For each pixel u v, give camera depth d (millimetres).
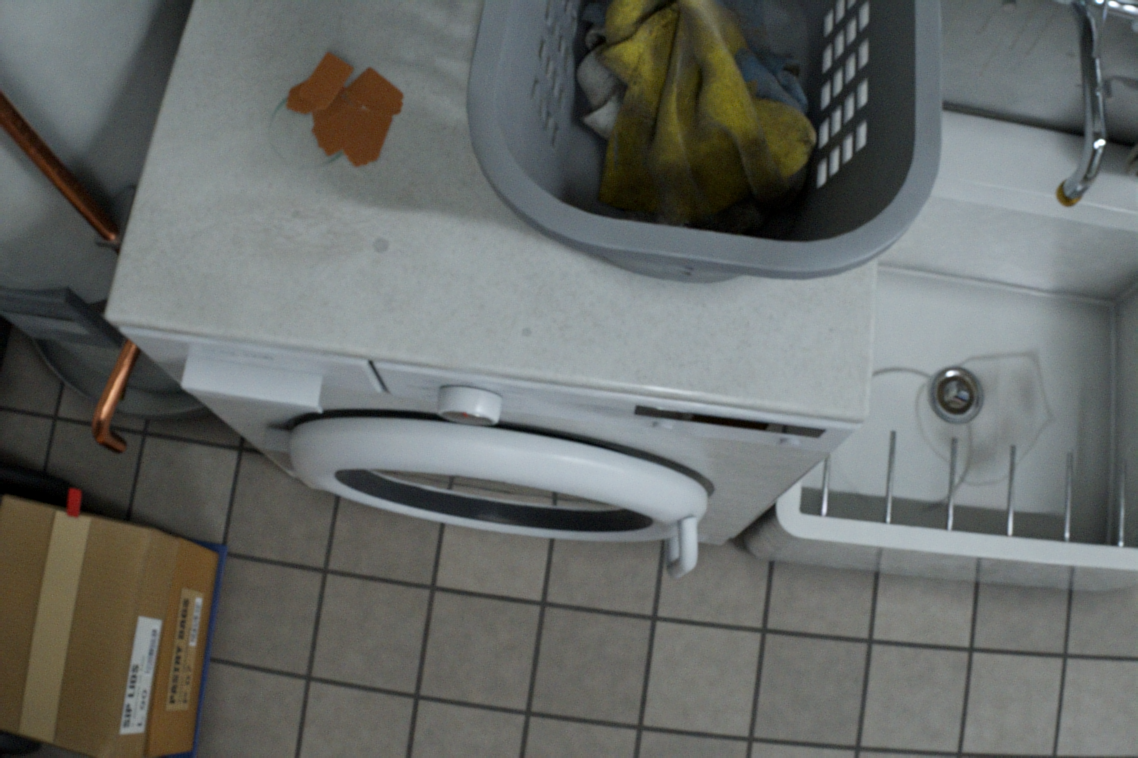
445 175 921
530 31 788
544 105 845
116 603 1335
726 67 837
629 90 884
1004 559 1390
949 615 1656
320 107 935
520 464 1052
